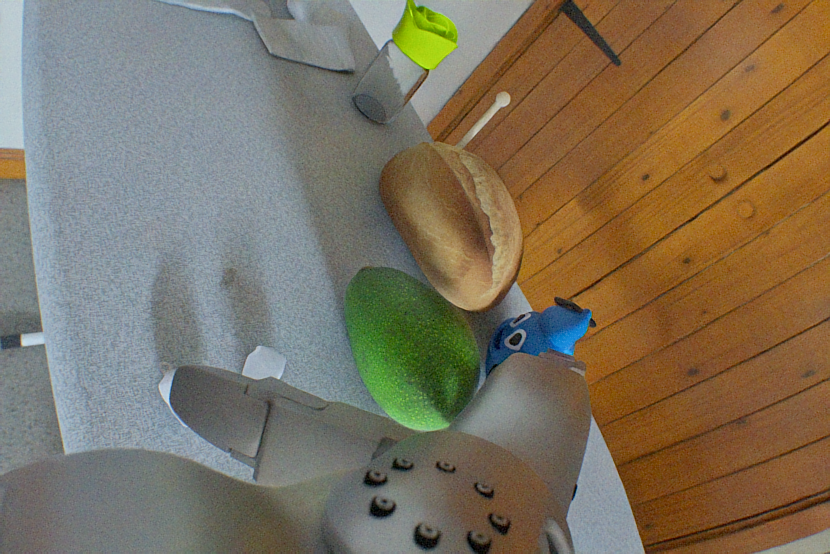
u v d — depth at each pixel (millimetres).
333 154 384
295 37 446
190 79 327
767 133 981
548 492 102
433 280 348
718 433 1083
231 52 376
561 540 94
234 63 370
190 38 353
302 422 137
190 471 66
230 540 55
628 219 1219
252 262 273
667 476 1171
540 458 119
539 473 114
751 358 1030
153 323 216
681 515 1146
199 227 263
